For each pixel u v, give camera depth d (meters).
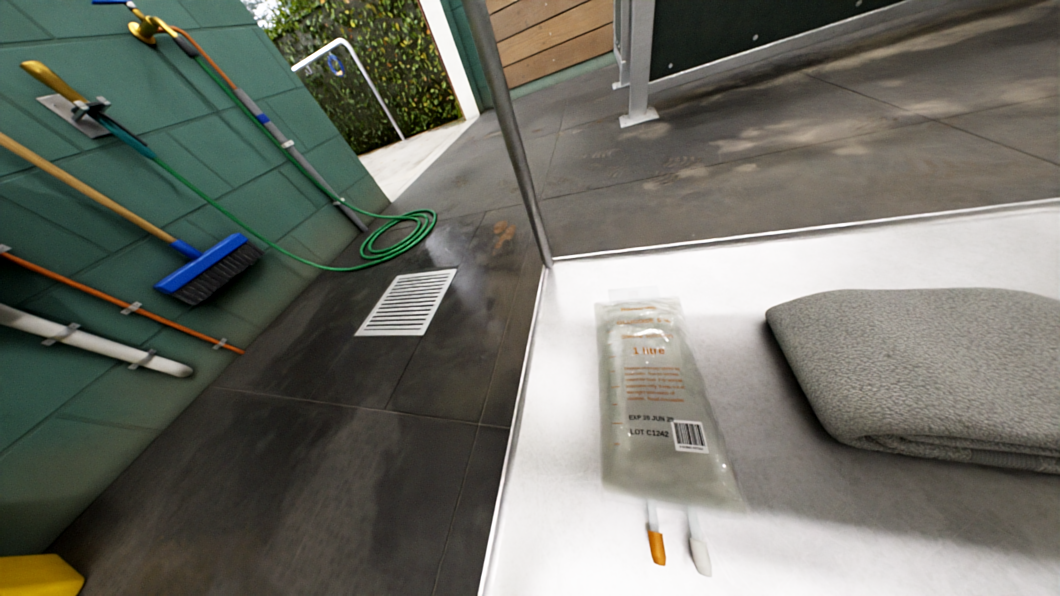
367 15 2.826
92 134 0.726
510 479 0.286
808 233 0.378
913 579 0.172
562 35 2.595
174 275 0.821
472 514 0.419
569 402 0.324
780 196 0.686
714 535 0.214
